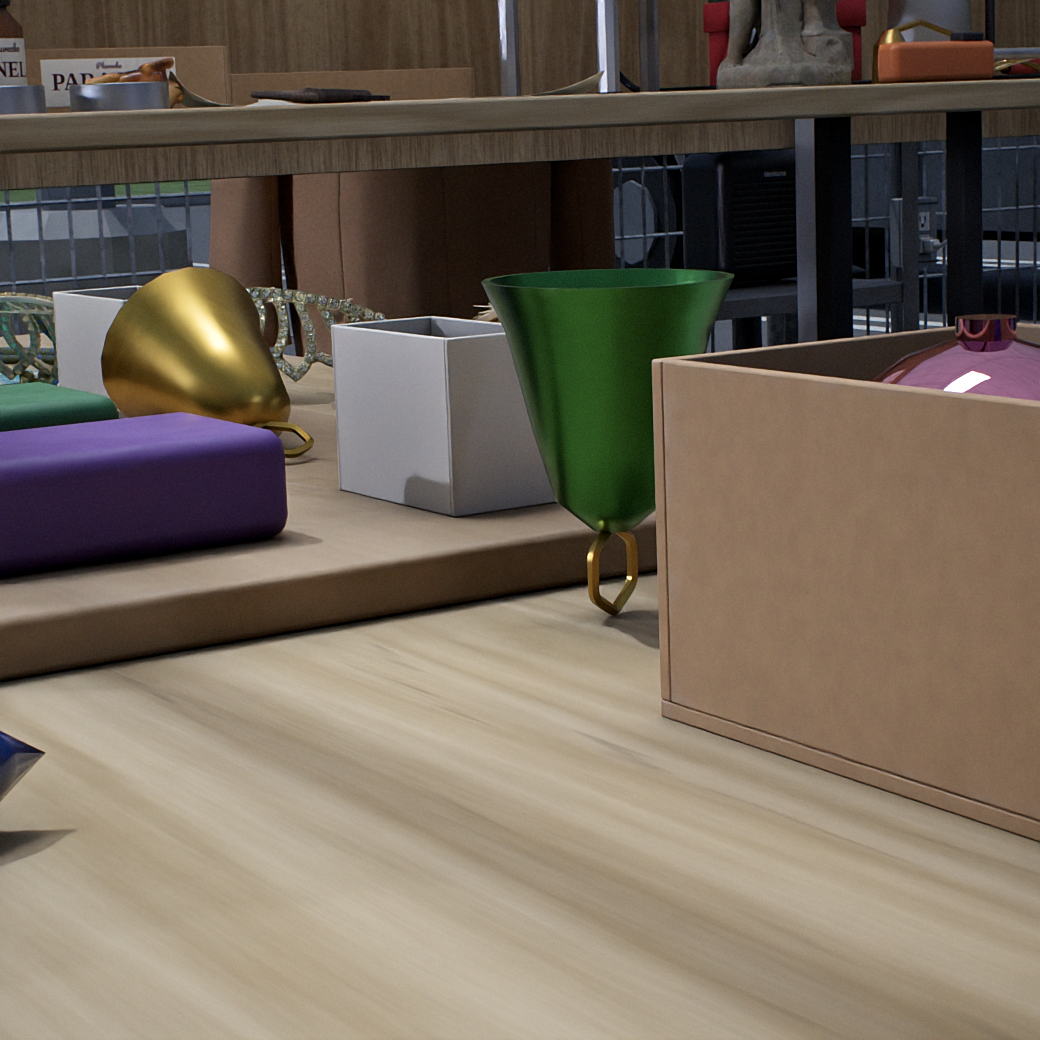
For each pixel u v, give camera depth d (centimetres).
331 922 29.5
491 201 246.5
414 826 33.4
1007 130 266.9
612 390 44.0
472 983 27.3
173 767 36.9
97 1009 26.9
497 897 30.2
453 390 51.3
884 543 33.5
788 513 35.3
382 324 56.2
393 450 53.7
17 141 131.7
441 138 226.8
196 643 45.1
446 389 51.4
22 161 204.2
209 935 29.2
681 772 35.5
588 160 254.8
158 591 44.8
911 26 185.3
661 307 43.4
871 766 34.4
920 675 33.2
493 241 247.4
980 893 29.6
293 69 217.3
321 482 57.5
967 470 31.8
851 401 33.7
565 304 43.4
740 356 38.4
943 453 32.2
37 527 46.7
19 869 32.1
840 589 34.4
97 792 35.7
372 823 33.6
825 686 35.0
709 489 36.9
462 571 48.1
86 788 35.9
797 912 29.2
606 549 50.0
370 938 28.9
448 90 202.6
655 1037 25.5
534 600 48.4
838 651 34.7
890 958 27.5
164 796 35.3
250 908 30.2
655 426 37.9
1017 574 31.3
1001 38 264.7
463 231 245.2
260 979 27.6
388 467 54.0
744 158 378.8
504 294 44.2
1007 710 31.8
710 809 33.6
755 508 35.9
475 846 32.3
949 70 173.3
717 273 46.1
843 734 34.8
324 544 49.1
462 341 51.3
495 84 229.3
